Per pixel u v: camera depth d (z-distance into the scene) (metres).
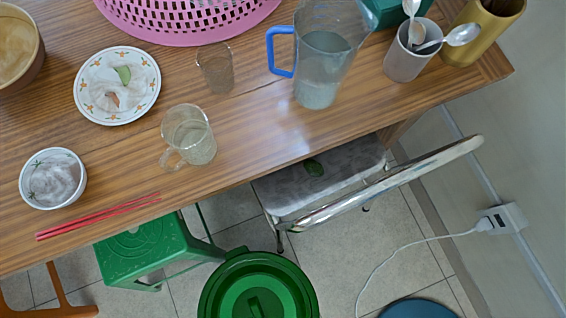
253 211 1.402
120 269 0.915
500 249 1.025
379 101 0.707
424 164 0.536
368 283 1.324
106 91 0.712
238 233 1.380
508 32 0.729
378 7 0.682
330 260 1.348
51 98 0.718
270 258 0.955
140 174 0.673
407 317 1.256
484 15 0.588
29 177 0.629
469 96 0.908
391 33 0.749
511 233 0.932
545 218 0.822
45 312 1.066
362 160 0.989
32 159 0.624
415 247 1.357
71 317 1.163
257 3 0.717
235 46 0.745
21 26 0.718
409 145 1.309
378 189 0.526
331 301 1.308
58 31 0.761
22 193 0.606
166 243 0.931
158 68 0.711
